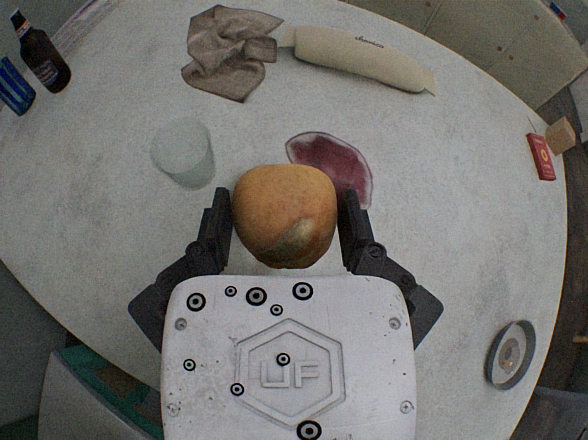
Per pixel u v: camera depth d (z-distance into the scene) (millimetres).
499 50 1014
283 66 369
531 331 297
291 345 95
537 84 1043
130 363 267
